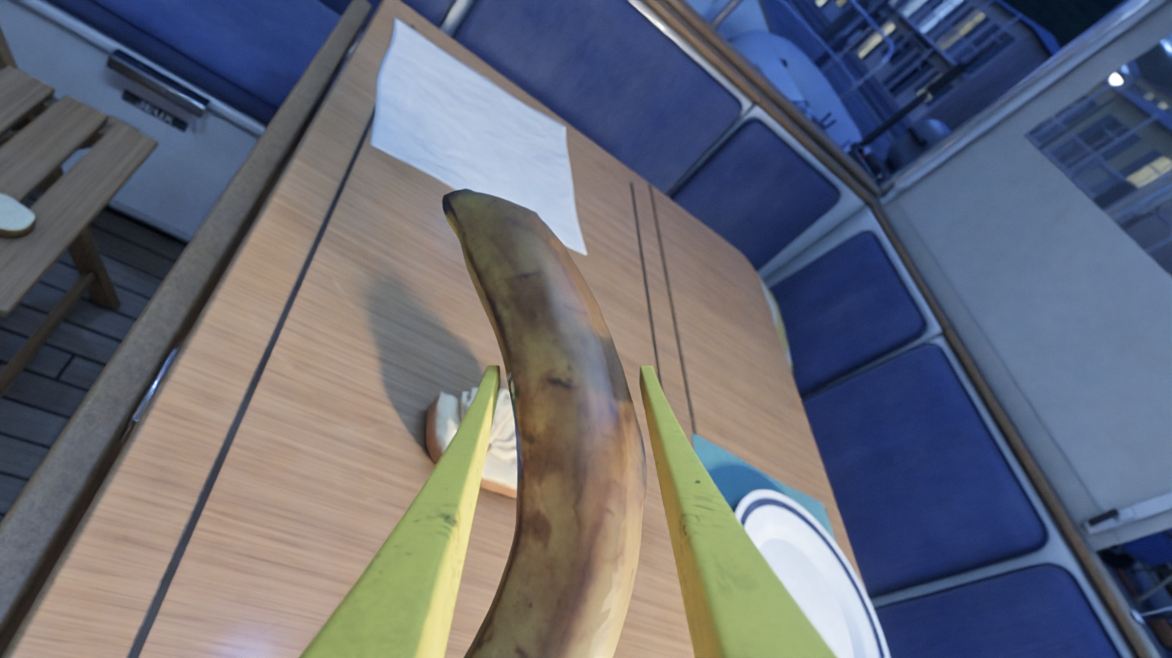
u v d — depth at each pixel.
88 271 1.052
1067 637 1.004
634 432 0.172
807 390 1.613
